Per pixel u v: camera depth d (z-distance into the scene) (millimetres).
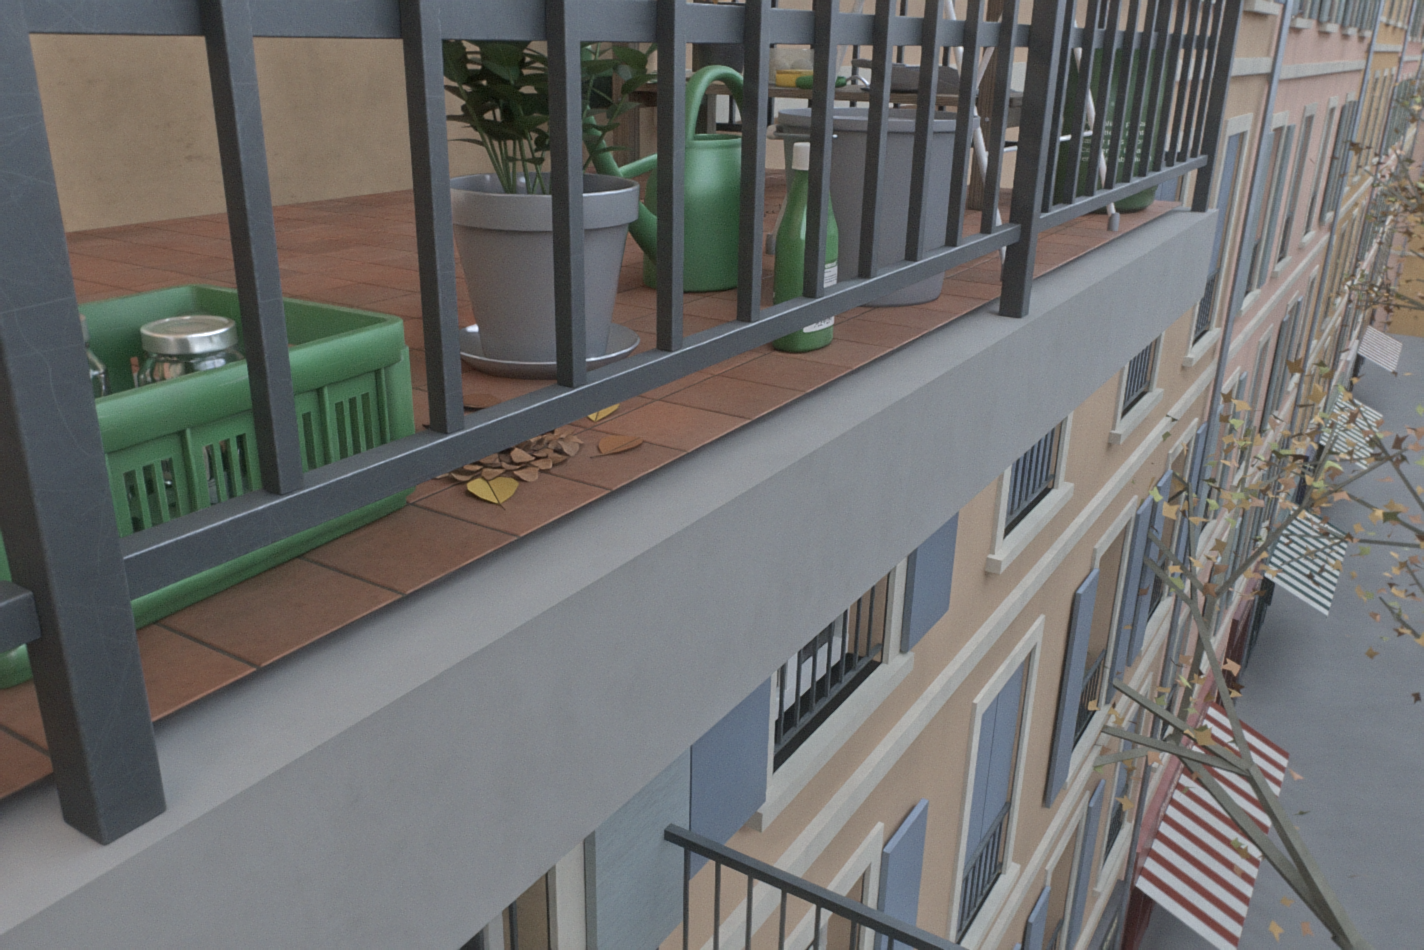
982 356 1288
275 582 677
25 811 500
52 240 410
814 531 994
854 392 1120
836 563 1051
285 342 523
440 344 608
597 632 736
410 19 554
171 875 493
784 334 930
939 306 1421
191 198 1969
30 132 396
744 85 830
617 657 763
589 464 874
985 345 1304
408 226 1922
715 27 787
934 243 1397
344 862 582
